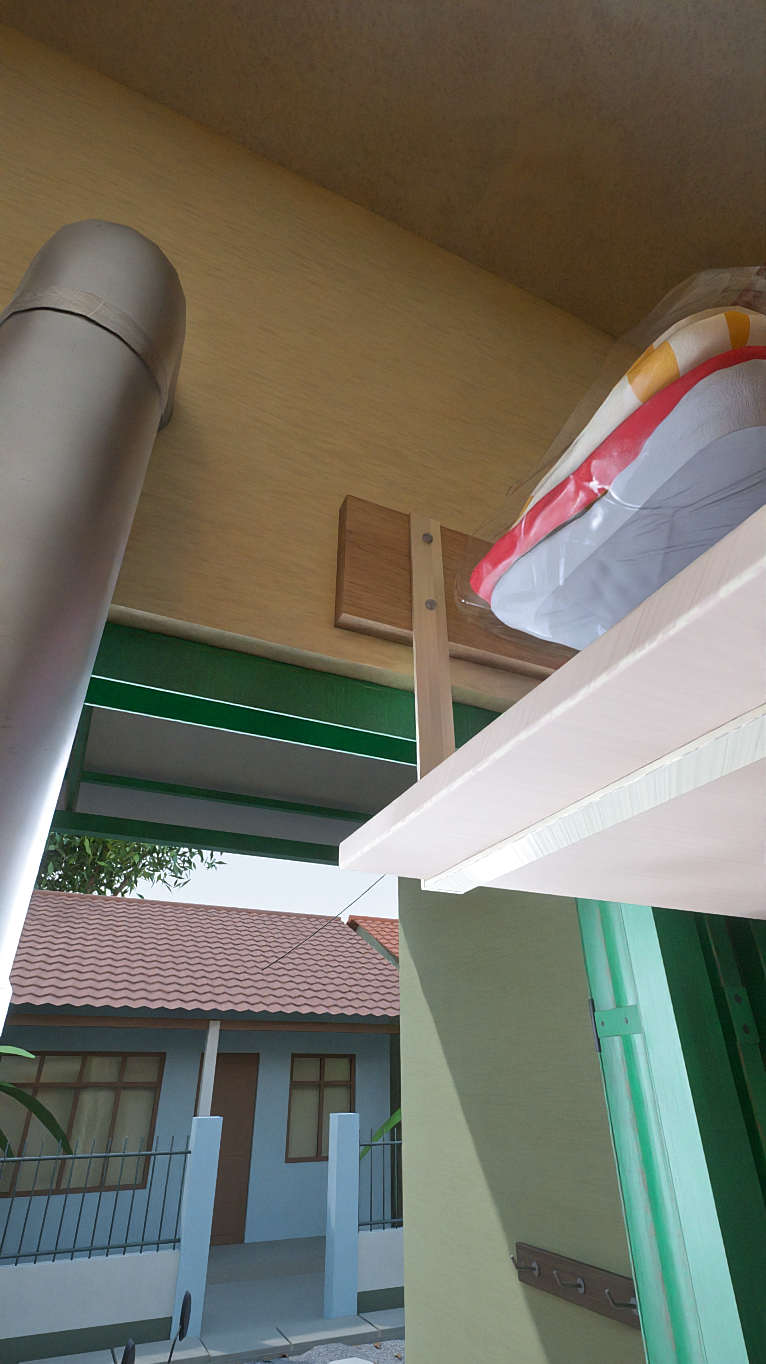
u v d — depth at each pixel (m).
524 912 1.838
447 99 0.855
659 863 0.411
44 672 0.275
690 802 0.321
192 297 0.689
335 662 0.545
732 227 0.985
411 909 2.468
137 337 0.391
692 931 0.590
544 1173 1.560
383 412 0.734
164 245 0.713
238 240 0.779
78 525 0.313
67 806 2.182
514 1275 1.580
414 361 0.814
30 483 0.302
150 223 0.721
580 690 0.233
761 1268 0.467
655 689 0.228
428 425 0.759
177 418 0.595
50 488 0.308
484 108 0.863
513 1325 1.549
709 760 0.268
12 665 0.264
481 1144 1.797
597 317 1.098
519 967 1.807
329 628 0.551
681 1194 0.500
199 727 2.092
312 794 2.438
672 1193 0.551
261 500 0.590
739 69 0.832
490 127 0.880
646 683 0.225
